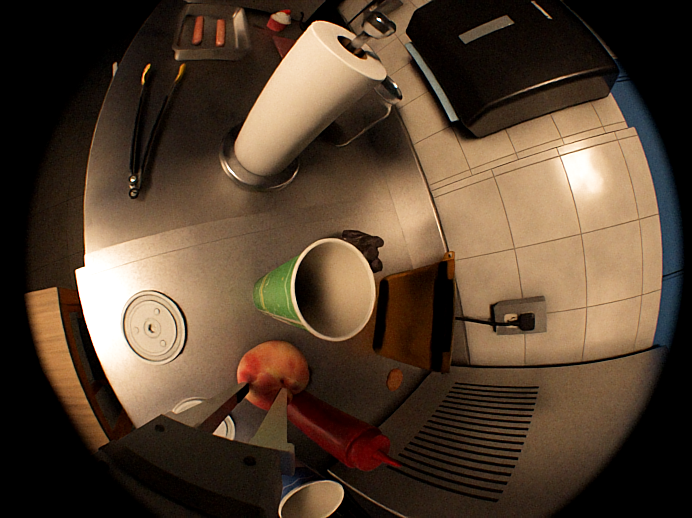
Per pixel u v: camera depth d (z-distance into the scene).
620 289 0.208
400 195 0.532
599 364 0.219
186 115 0.245
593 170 0.219
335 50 0.138
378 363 0.425
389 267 0.496
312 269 0.273
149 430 0.057
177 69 0.221
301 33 0.453
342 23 0.467
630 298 0.187
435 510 0.143
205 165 0.268
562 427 0.167
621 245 0.201
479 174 0.397
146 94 0.187
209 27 0.248
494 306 0.400
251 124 0.234
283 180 0.343
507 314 0.378
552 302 0.334
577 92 0.153
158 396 0.169
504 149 0.342
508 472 0.154
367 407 0.384
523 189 0.339
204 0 0.199
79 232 0.489
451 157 0.428
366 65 0.165
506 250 0.394
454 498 0.153
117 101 0.148
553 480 0.090
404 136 0.478
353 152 0.489
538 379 0.308
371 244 0.358
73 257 0.455
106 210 0.161
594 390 0.179
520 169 0.332
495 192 0.383
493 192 0.386
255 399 0.203
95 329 0.131
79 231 0.489
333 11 0.466
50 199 0.308
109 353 0.138
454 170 0.432
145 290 0.194
